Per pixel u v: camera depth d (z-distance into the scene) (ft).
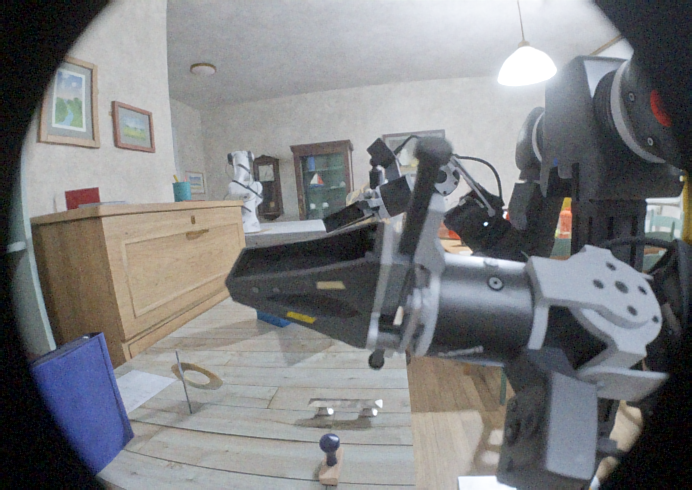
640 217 0.955
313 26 7.343
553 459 0.299
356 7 6.643
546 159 1.210
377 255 0.411
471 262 0.479
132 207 2.846
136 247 2.929
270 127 12.727
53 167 3.171
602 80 0.842
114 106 4.070
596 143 0.853
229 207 4.887
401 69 10.520
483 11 6.871
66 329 2.800
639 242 0.543
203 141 13.175
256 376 2.060
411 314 0.427
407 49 8.979
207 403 1.716
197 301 4.018
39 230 2.648
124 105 4.249
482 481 1.952
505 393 4.786
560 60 9.627
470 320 0.430
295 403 1.744
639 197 0.848
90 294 2.671
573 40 8.029
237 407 1.724
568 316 0.438
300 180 11.607
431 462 3.848
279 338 2.653
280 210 12.854
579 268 0.449
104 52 3.810
